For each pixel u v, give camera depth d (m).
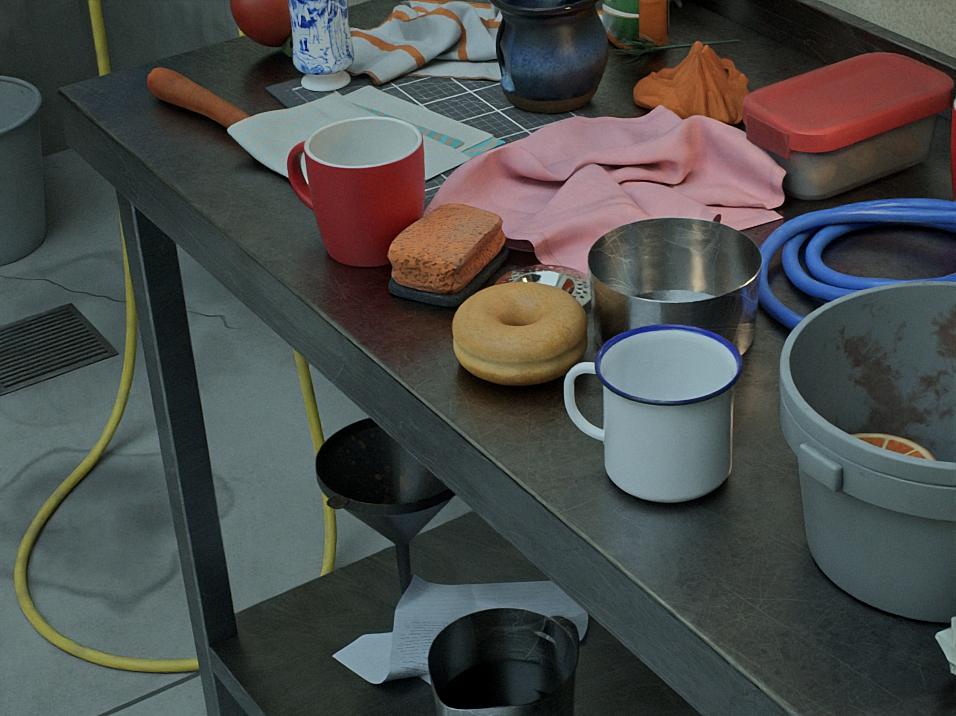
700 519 1.115
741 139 1.462
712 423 1.102
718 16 1.788
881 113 1.428
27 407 2.834
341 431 2.033
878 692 0.980
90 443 2.742
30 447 2.741
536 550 1.168
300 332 1.392
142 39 3.263
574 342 1.239
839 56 1.659
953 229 1.393
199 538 1.959
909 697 0.975
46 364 2.931
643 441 1.105
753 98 1.461
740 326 1.248
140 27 3.252
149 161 1.576
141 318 1.831
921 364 1.122
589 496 1.140
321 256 1.418
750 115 1.447
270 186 1.523
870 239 1.398
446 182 1.457
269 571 2.464
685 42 1.737
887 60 1.518
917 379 1.126
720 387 1.149
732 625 1.032
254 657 2.015
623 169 1.469
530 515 1.159
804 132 1.407
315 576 2.450
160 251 1.780
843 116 1.435
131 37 3.309
